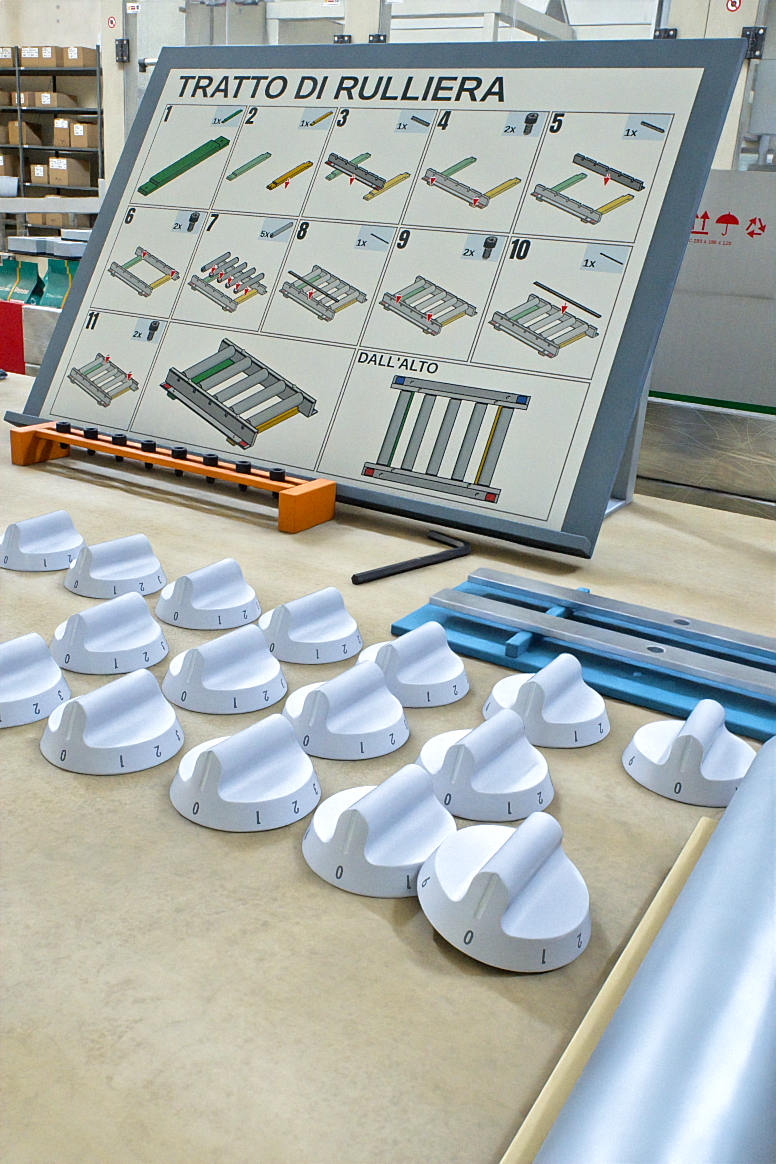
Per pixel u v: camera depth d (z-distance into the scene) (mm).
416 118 710
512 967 270
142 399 750
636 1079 181
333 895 298
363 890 298
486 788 341
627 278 615
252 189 756
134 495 670
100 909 285
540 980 270
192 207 777
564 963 276
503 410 627
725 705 421
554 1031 254
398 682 412
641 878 315
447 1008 259
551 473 604
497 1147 221
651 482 805
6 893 289
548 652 460
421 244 682
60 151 11130
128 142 824
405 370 663
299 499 610
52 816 326
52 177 10577
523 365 629
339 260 707
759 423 753
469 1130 225
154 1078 232
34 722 381
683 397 896
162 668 431
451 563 583
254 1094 230
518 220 656
